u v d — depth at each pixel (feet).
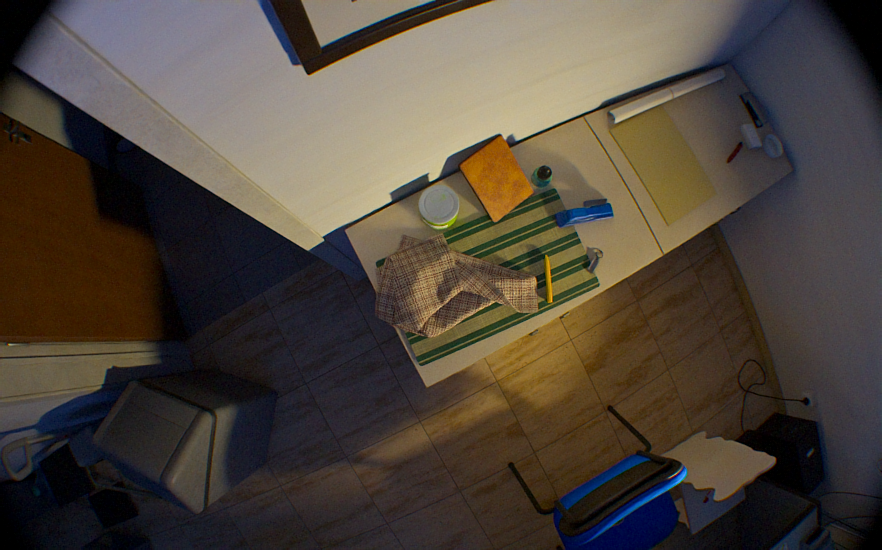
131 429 3.483
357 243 3.715
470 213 3.730
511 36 1.993
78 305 3.702
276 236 6.179
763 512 4.931
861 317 3.479
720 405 6.002
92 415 4.740
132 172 6.270
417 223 3.725
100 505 5.149
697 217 3.732
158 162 6.276
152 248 5.997
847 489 4.206
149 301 5.341
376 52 1.668
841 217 3.345
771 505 4.674
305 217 3.080
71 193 4.114
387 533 5.898
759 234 5.062
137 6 0.772
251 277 6.141
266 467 5.960
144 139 1.287
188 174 1.689
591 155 3.767
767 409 5.987
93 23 0.707
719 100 3.823
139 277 5.301
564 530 3.782
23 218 3.026
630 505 3.410
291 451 5.979
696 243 6.169
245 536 5.878
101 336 3.947
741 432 5.967
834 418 4.436
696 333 6.079
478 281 3.625
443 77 2.145
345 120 2.107
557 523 4.510
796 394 5.355
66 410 3.744
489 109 2.834
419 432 6.001
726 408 5.998
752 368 6.037
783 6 2.530
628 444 5.976
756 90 3.768
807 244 4.136
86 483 4.443
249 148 1.867
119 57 0.898
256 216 2.518
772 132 3.806
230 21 1.072
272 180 2.295
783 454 5.149
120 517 5.142
